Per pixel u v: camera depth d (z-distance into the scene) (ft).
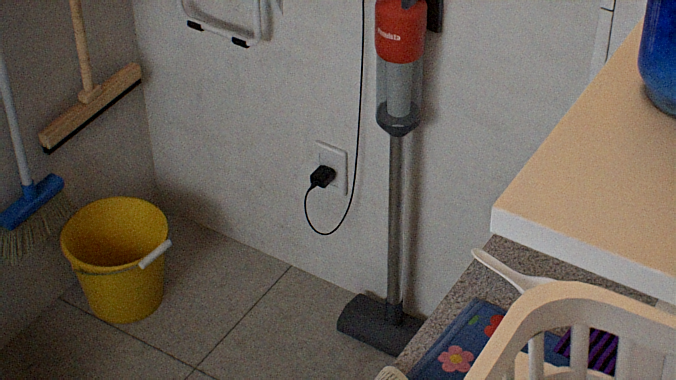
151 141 9.548
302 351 8.838
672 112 2.228
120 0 8.615
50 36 8.068
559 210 2.025
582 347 1.687
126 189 9.474
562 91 7.239
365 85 8.025
